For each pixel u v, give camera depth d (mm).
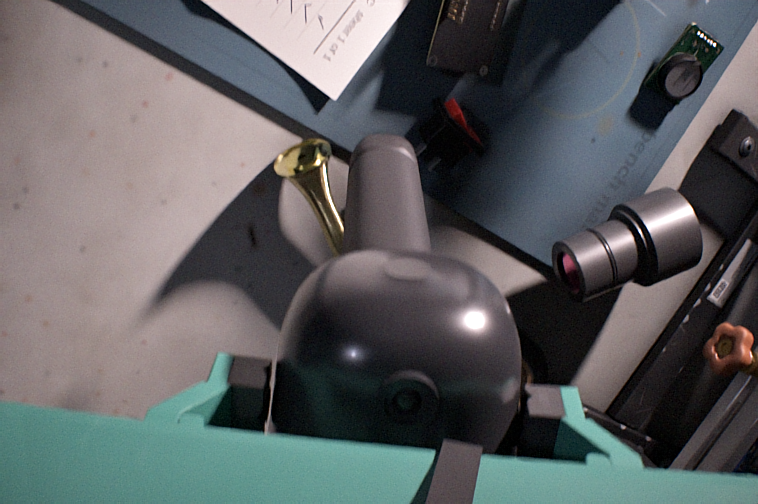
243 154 417
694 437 445
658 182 508
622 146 486
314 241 447
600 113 473
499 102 450
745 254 537
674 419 592
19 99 372
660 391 557
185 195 415
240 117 409
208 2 380
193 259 429
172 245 422
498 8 419
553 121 465
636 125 484
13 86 369
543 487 205
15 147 379
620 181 495
